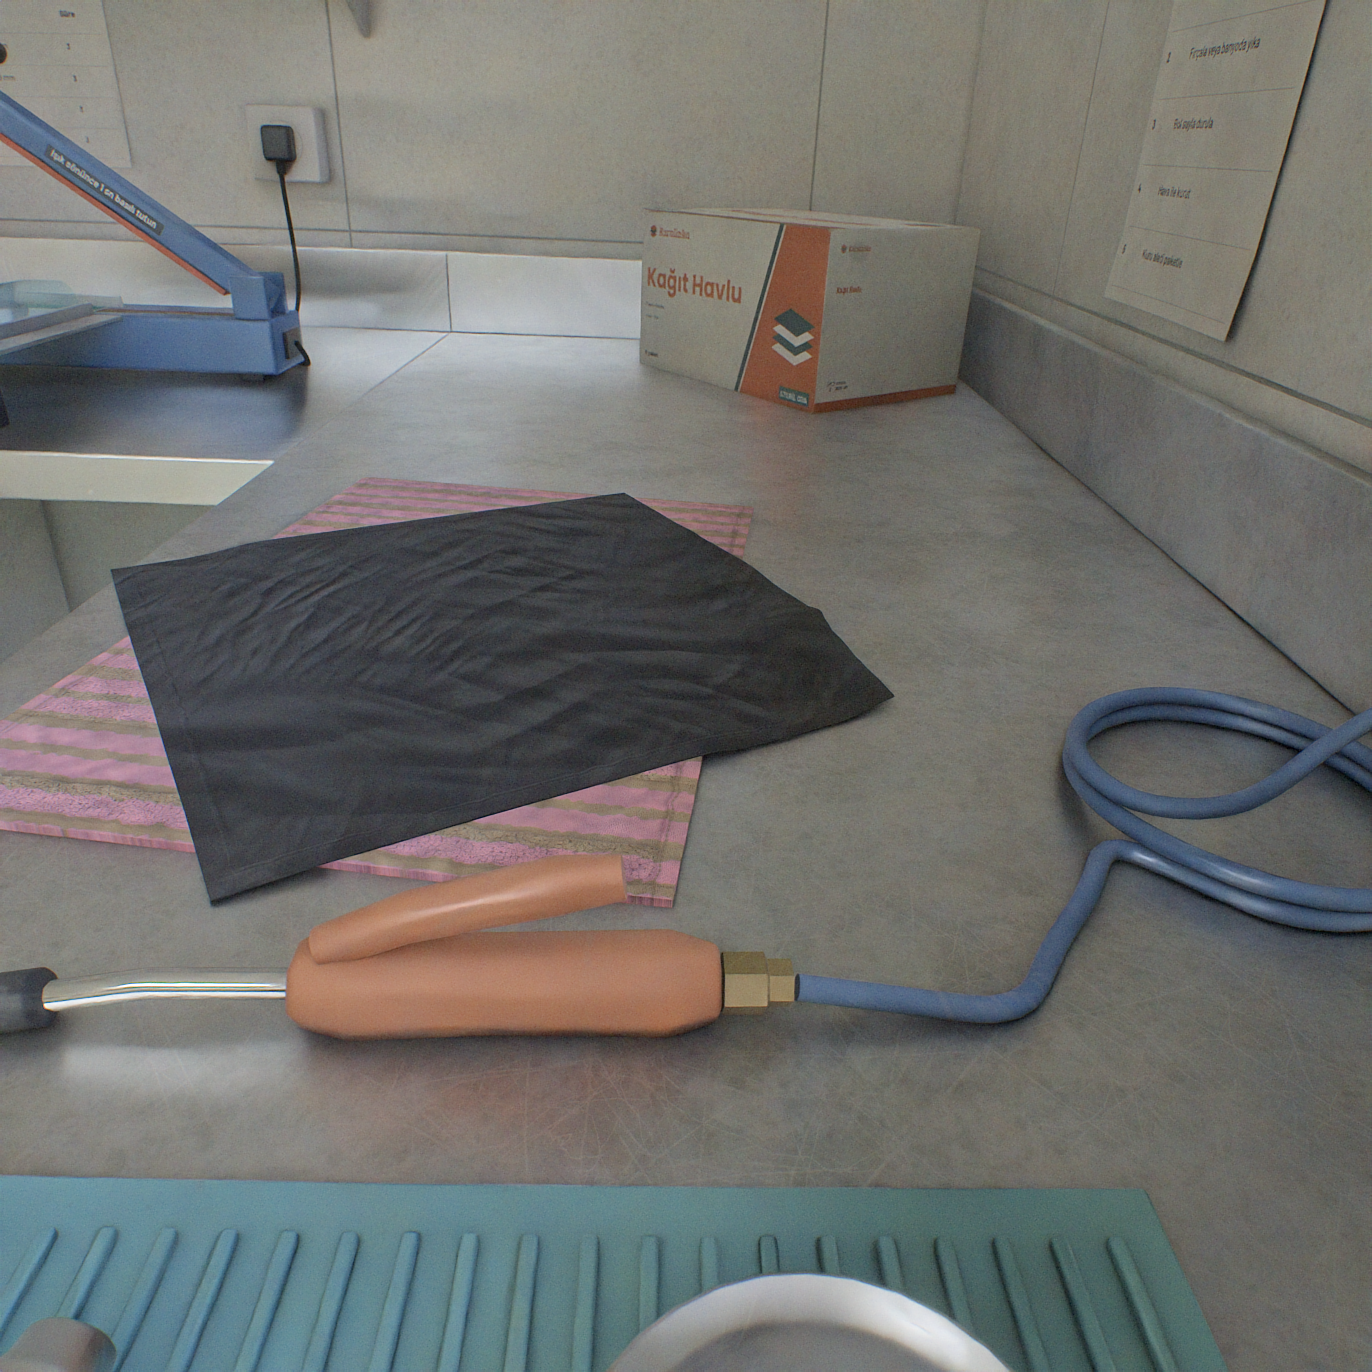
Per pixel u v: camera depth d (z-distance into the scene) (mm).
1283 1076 283
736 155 1266
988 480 814
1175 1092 277
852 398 1023
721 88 1232
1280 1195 249
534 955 277
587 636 507
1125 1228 236
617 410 981
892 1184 249
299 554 595
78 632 503
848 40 1207
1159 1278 225
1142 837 362
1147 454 703
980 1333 213
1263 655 535
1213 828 390
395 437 859
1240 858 374
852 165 1271
